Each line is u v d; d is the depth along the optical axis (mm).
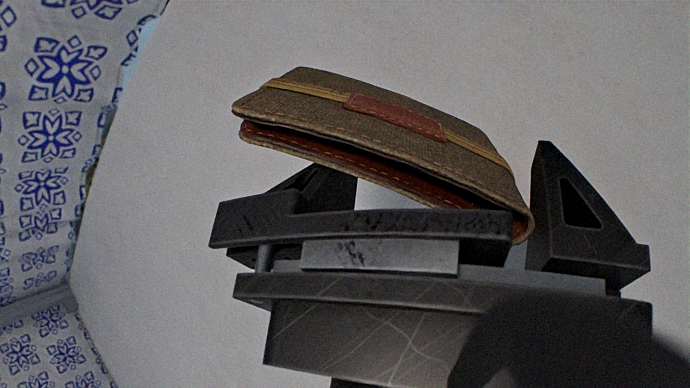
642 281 144
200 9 213
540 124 143
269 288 79
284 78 105
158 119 312
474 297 57
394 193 221
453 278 65
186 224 363
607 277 69
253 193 290
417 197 91
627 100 105
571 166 68
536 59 123
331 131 79
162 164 342
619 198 134
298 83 101
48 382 685
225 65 236
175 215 368
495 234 56
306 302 78
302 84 101
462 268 66
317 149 88
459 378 50
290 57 204
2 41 157
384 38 164
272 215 82
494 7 118
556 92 127
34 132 293
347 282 70
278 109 82
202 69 249
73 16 188
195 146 301
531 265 92
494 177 89
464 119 168
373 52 173
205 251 365
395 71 174
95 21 210
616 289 74
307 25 183
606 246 62
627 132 114
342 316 73
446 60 153
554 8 100
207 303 405
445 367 62
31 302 664
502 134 160
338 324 74
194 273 394
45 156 340
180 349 500
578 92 120
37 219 459
